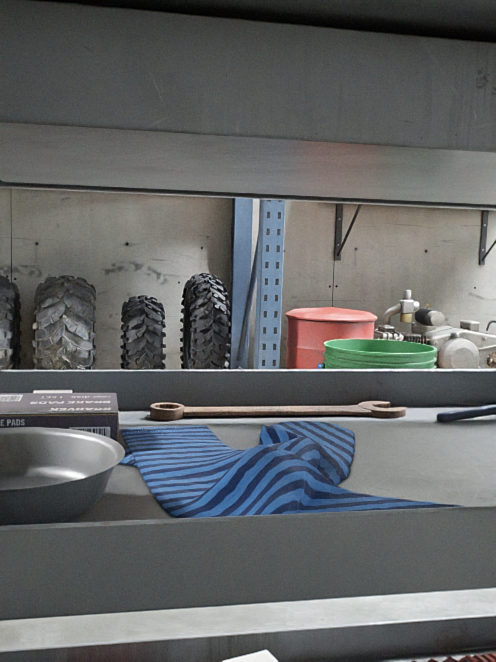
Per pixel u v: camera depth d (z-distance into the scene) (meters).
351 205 2.917
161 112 0.359
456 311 3.057
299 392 0.790
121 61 0.352
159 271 2.800
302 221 2.885
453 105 0.387
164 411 0.708
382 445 0.645
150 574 0.344
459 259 3.033
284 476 0.461
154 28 0.354
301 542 0.357
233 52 0.362
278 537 0.354
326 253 2.919
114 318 2.787
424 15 0.376
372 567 0.366
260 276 2.295
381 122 0.381
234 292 2.779
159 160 0.483
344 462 0.576
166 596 0.347
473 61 0.387
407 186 0.614
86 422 0.584
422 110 0.384
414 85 0.382
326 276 2.930
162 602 0.347
